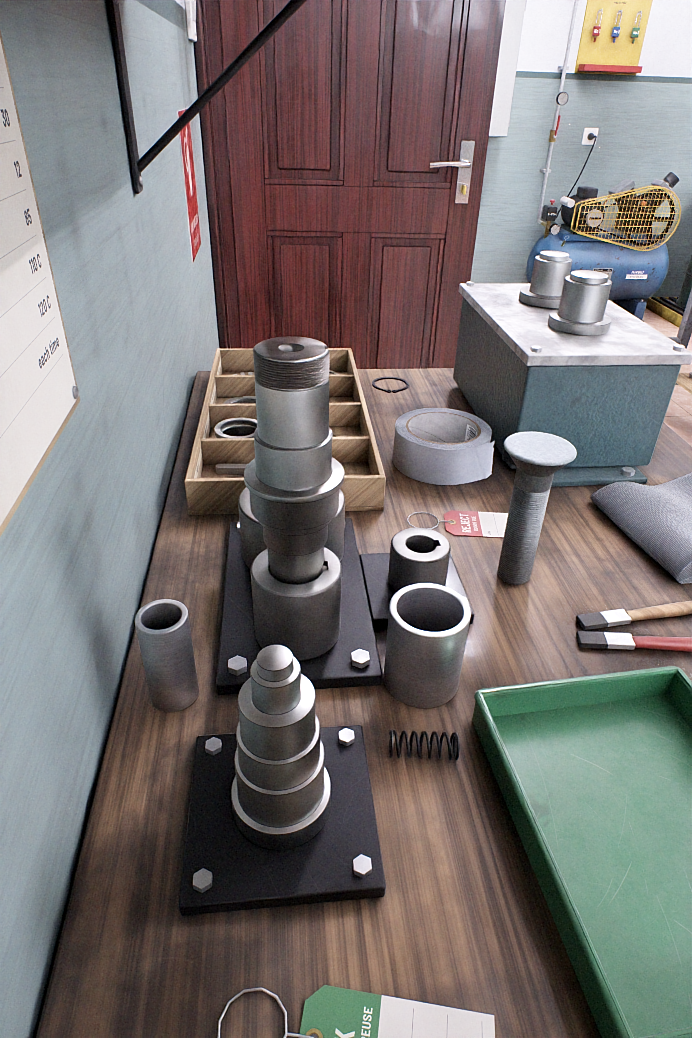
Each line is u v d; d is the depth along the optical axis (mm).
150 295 669
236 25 1768
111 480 489
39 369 334
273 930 341
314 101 1881
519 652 515
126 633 519
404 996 318
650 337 723
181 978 322
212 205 1293
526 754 432
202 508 661
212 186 1275
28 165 330
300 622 461
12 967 290
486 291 868
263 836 360
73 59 430
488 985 323
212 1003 313
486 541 641
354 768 412
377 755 432
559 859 374
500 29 1813
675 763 430
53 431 352
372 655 491
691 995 319
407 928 344
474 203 2057
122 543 516
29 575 325
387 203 2040
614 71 3575
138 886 358
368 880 354
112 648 475
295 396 377
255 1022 307
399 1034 304
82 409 423
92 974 322
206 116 1209
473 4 1778
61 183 397
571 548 635
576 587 585
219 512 665
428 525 661
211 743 419
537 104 3708
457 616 464
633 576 601
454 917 349
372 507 678
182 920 344
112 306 511
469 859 375
